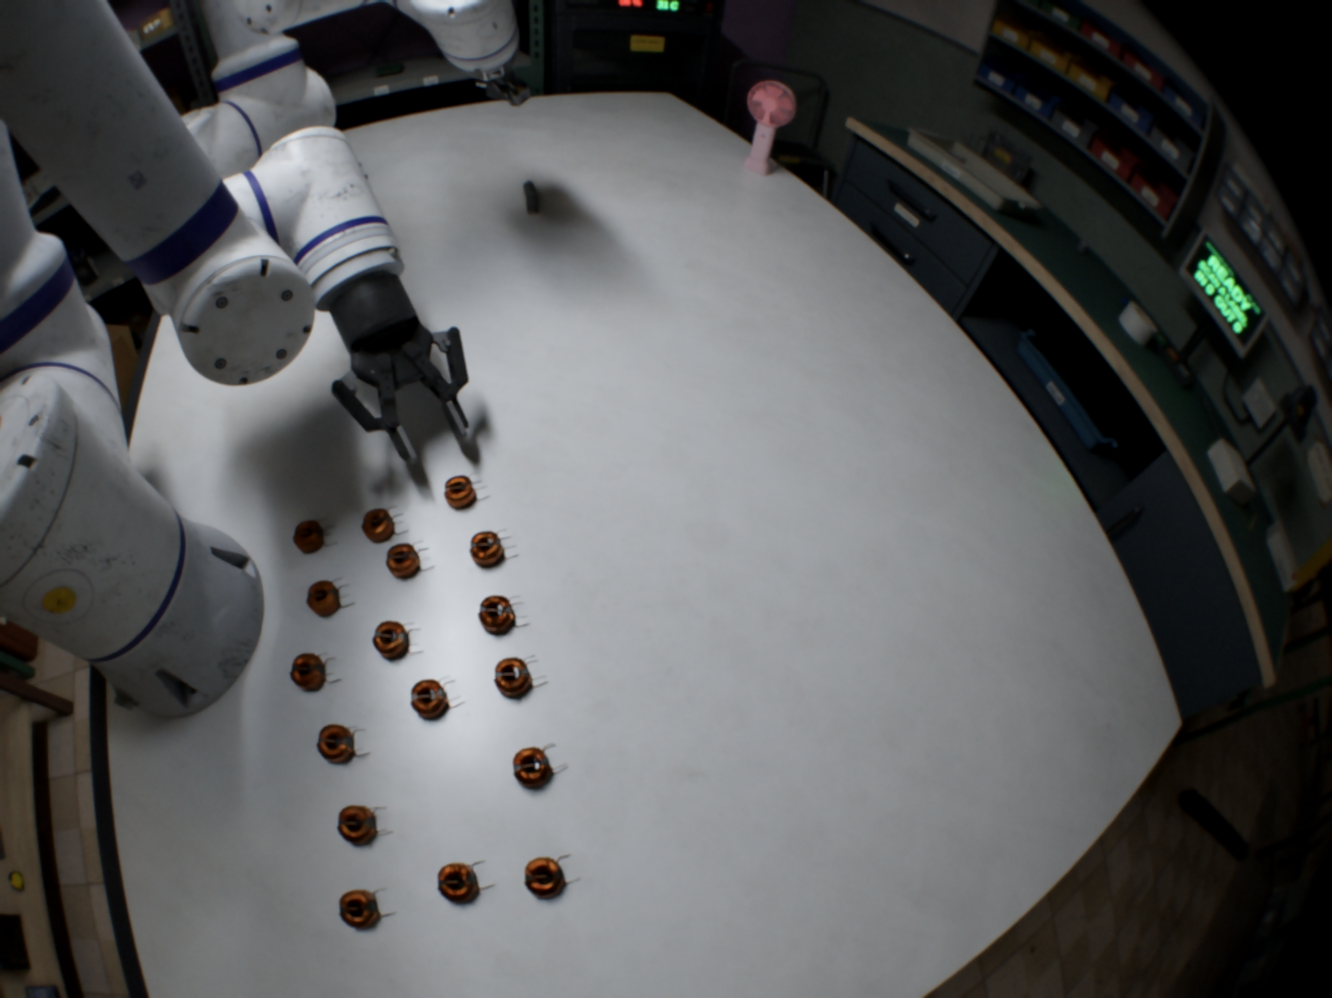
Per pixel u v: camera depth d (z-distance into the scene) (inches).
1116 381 32.98
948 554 19.71
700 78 47.36
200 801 15.82
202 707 17.18
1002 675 17.33
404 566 18.98
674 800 16.07
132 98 6.06
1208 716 39.47
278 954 13.75
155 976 12.84
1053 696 16.76
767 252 28.96
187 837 15.24
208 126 20.60
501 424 22.43
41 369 11.05
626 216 30.37
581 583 19.28
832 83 51.70
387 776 16.45
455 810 16.02
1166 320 24.03
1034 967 31.41
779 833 15.46
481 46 16.21
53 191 34.40
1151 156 15.10
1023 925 33.84
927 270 36.41
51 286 10.64
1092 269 26.64
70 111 5.09
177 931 13.73
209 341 11.32
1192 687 18.93
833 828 15.41
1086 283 24.76
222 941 13.76
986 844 14.56
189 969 13.16
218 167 22.99
